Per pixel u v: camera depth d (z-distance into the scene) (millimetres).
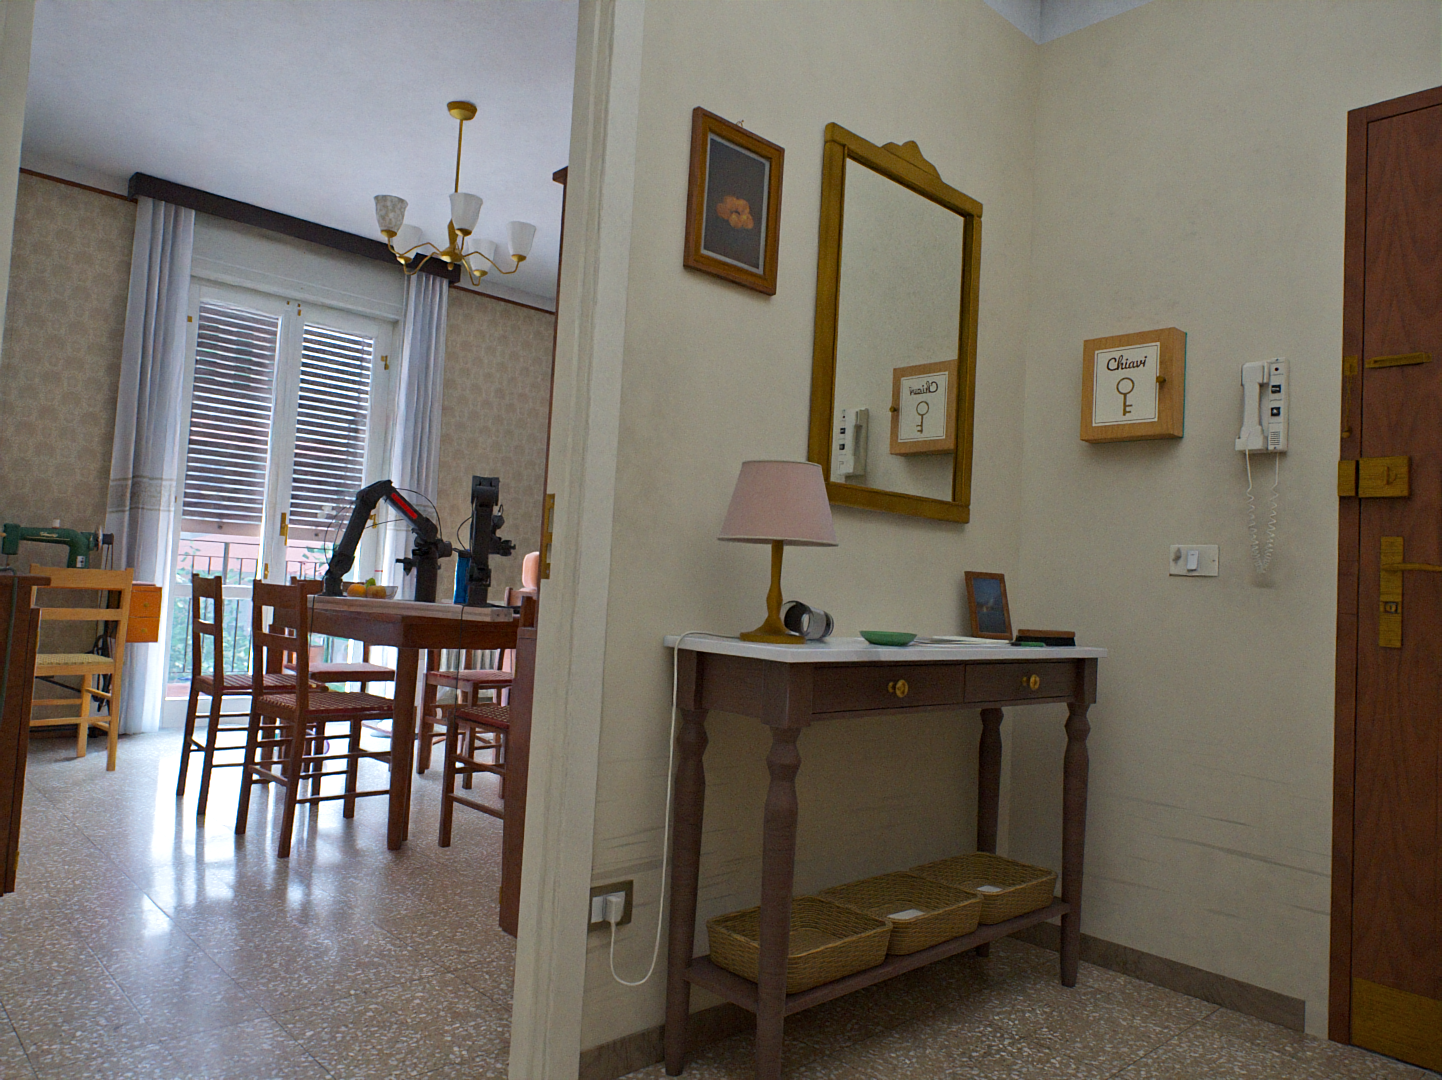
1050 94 2898
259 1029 1980
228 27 3624
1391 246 2246
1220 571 2454
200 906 2660
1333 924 2222
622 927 1883
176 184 5156
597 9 1882
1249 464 2425
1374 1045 2149
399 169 4824
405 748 3305
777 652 1722
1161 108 2655
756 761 2128
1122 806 2583
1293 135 2412
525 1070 1773
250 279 5548
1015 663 2266
